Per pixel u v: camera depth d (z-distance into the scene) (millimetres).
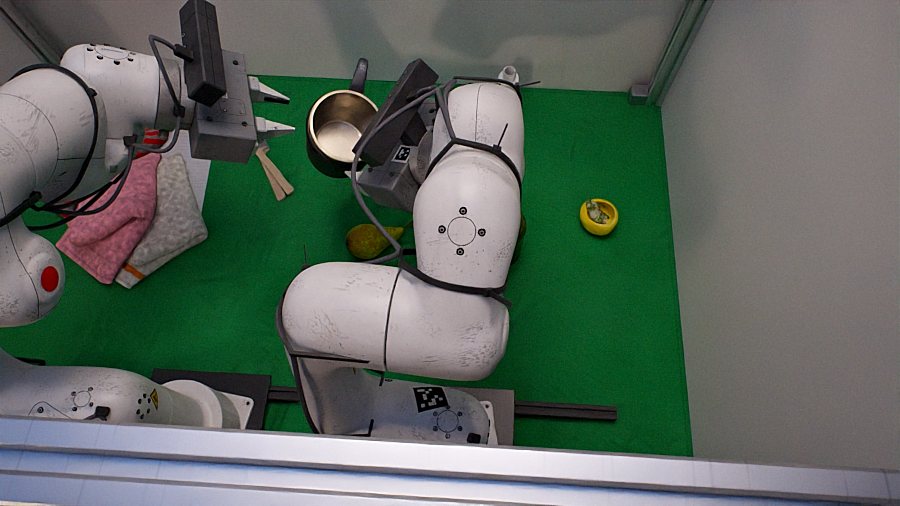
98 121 537
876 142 499
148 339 925
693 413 864
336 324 418
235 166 1050
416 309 415
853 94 534
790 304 619
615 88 1106
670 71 1019
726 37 820
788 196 635
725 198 794
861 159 518
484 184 395
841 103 551
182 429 211
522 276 967
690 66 955
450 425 573
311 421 511
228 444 209
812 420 569
